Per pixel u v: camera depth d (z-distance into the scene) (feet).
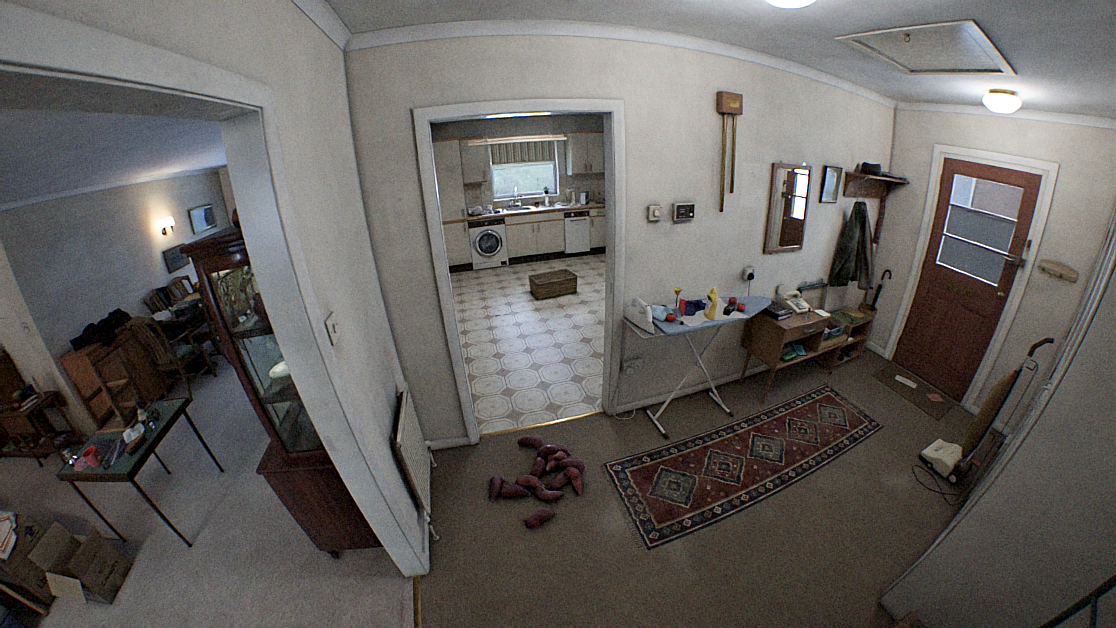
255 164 2.299
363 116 4.828
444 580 4.805
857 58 4.416
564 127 19.085
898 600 2.793
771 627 3.421
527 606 4.388
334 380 3.257
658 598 4.278
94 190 7.159
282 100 2.532
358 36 4.186
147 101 1.116
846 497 5.036
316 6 2.895
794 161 6.795
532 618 4.203
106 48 0.676
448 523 5.858
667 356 8.078
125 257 8.875
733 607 3.876
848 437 6.352
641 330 6.487
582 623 4.075
